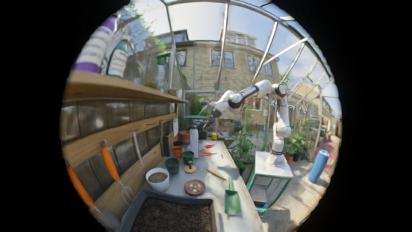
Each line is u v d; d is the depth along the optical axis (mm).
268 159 644
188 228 148
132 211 144
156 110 697
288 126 451
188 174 495
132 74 350
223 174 492
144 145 527
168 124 925
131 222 103
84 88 51
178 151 652
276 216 402
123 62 153
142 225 114
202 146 921
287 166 499
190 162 514
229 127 3968
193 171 506
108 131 189
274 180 1094
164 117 681
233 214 219
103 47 54
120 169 287
